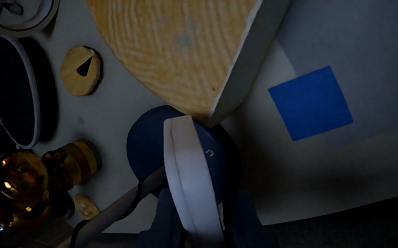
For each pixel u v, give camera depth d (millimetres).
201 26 110
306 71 154
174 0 109
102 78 239
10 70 258
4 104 305
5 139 2462
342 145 162
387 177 152
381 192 158
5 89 285
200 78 122
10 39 232
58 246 112
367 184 162
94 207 347
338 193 177
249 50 119
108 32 135
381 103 136
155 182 190
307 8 134
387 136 142
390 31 115
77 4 216
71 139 310
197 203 75
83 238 125
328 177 177
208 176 73
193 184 73
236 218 87
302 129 171
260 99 178
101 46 223
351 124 153
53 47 259
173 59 124
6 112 311
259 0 92
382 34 118
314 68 150
